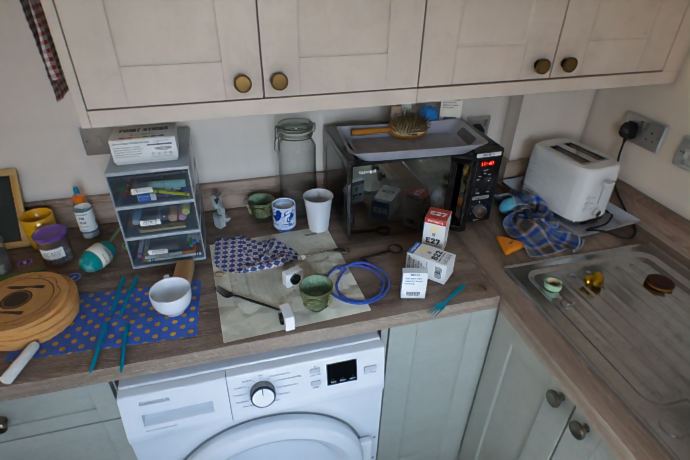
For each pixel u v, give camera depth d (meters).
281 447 1.142
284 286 1.159
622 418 0.855
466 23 1.027
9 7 1.070
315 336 1.045
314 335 1.043
